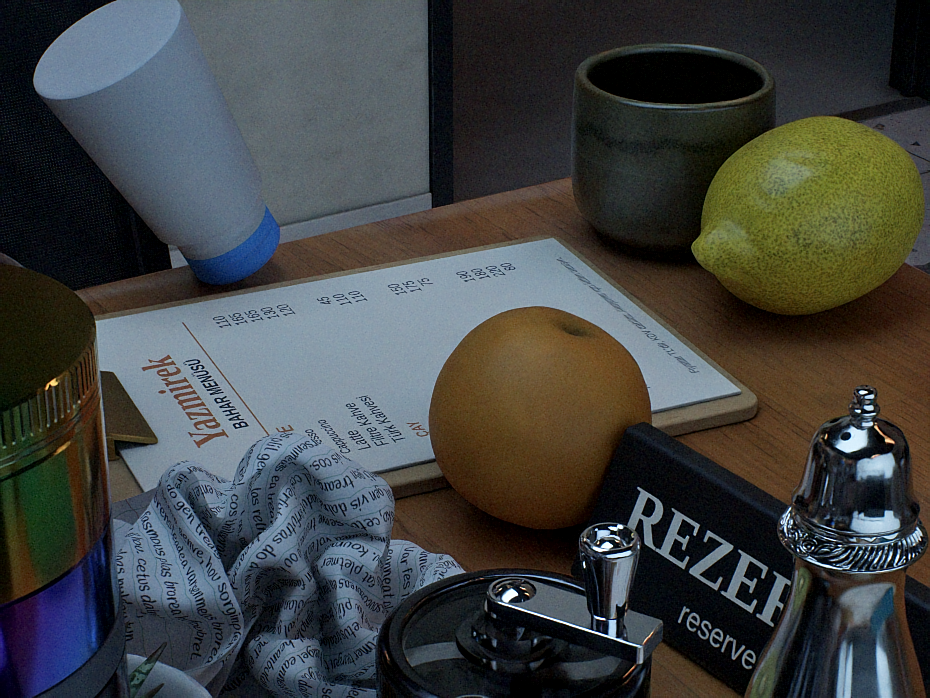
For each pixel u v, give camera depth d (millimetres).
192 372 752
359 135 2632
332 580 576
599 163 843
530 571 498
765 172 774
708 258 773
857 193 770
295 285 818
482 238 878
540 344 641
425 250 867
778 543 585
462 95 3260
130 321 790
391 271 830
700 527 607
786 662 496
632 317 792
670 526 614
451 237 879
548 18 3611
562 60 3411
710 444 720
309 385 743
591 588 451
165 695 487
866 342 790
